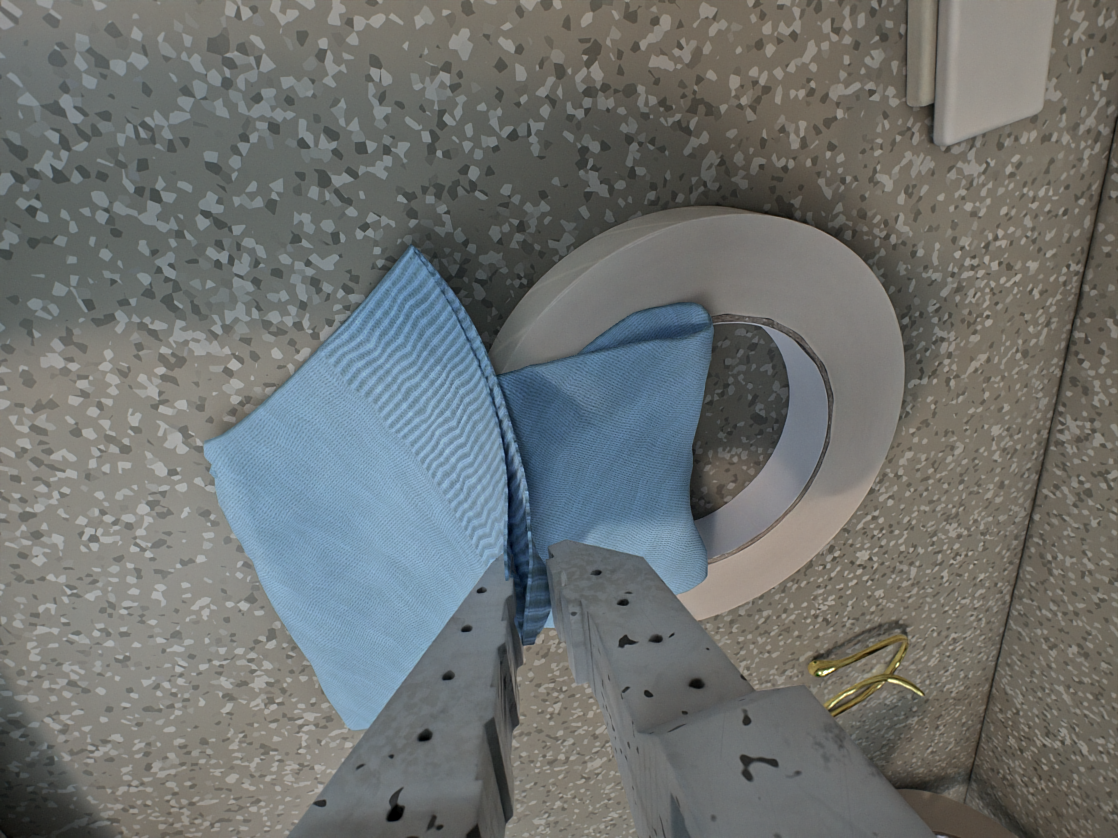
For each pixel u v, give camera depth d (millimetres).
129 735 171
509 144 126
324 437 141
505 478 109
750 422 180
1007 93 138
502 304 142
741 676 73
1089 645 234
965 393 199
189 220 117
